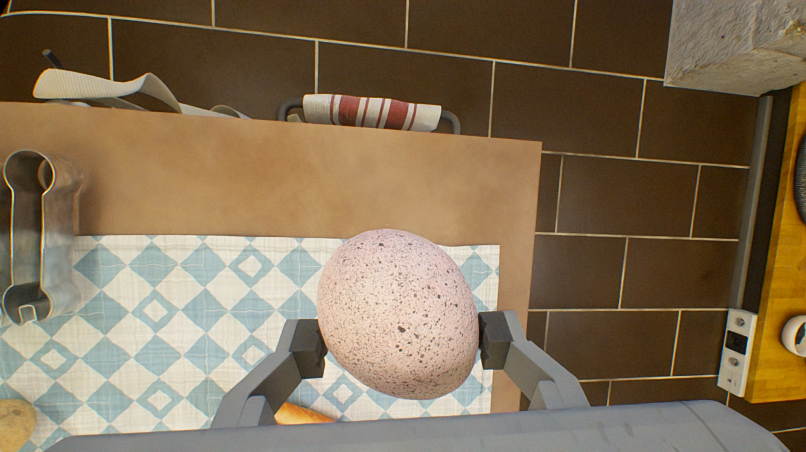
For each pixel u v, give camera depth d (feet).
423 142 0.917
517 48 3.861
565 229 4.208
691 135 4.311
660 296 4.523
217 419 0.322
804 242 4.207
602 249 4.315
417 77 3.739
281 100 3.566
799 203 4.035
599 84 4.053
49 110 0.784
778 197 4.159
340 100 1.282
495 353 0.418
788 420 5.128
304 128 0.870
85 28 3.237
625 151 4.204
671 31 4.108
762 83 3.986
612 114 4.122
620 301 4.447
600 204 4.238
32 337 0.828
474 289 0.979
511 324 0.426
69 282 0.815
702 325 4.677
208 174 0.849
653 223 4.379
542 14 3.857
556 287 4.282
